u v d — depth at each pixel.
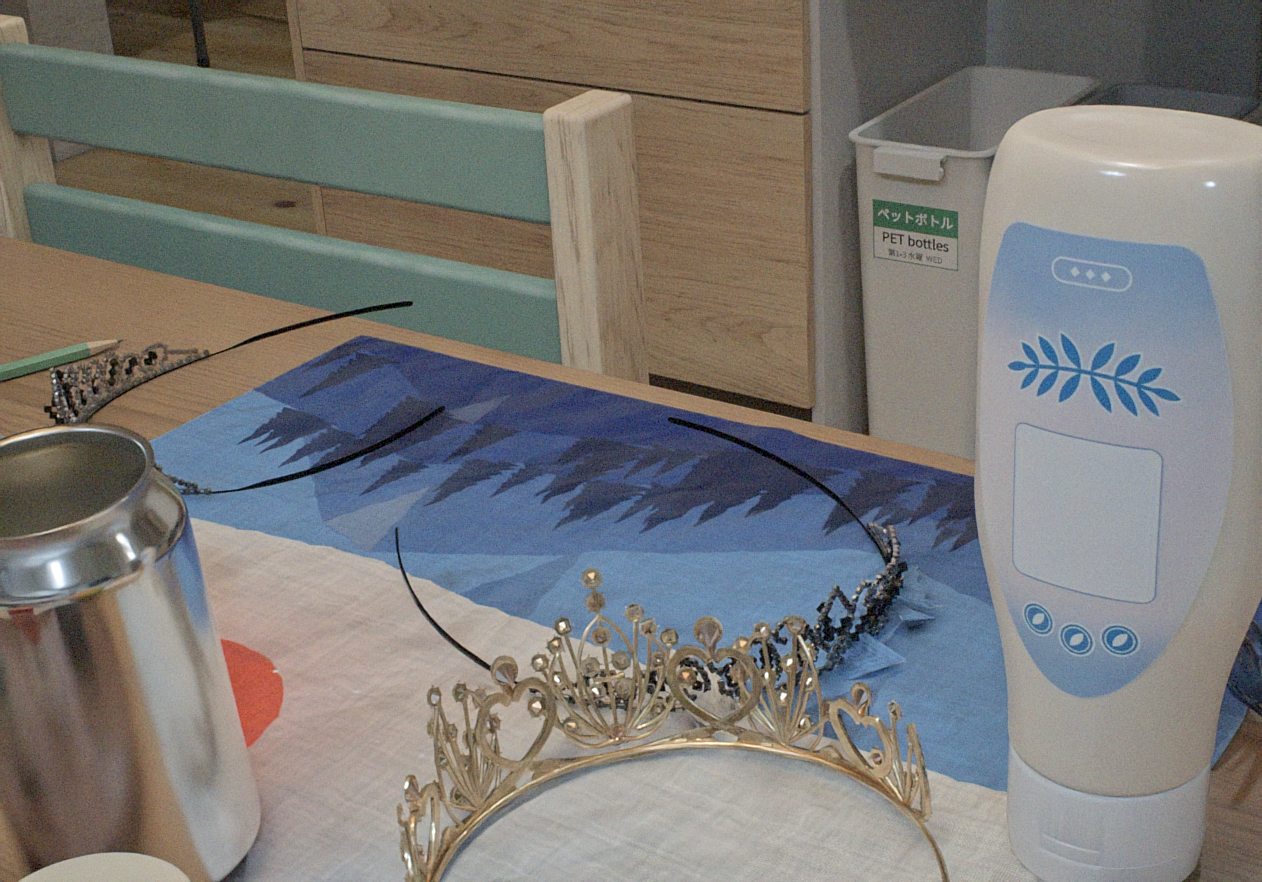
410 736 0.582
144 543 0.465
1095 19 2.348
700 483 0.720
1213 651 0.459
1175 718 0.469
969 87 2.379
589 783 0.555
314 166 0.945
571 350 0.881
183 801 0.493
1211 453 0.431
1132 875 0.490
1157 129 0.436
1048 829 0.493
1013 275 0.439
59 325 0.912
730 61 2.150
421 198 0.913
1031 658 0.476
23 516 0.511
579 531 0.695
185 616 0.480
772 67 2.121
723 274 2.272
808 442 0.750
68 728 0.470
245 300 0.929
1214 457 0.431
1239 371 0.423
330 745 0.579
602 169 0.844
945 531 0.680
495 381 0.822
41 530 0.515
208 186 3.452
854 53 2.167
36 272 0.982
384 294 0.952
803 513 0.698
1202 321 0.417
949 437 2.239
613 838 0.532
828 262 2.220
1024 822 0.501
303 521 0.713
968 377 2.194
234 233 0.998
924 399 2.237
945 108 2.333
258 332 0.890
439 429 0.779
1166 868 0.491
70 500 0.514
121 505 0.463
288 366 0.851
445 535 0.698
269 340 0.881
